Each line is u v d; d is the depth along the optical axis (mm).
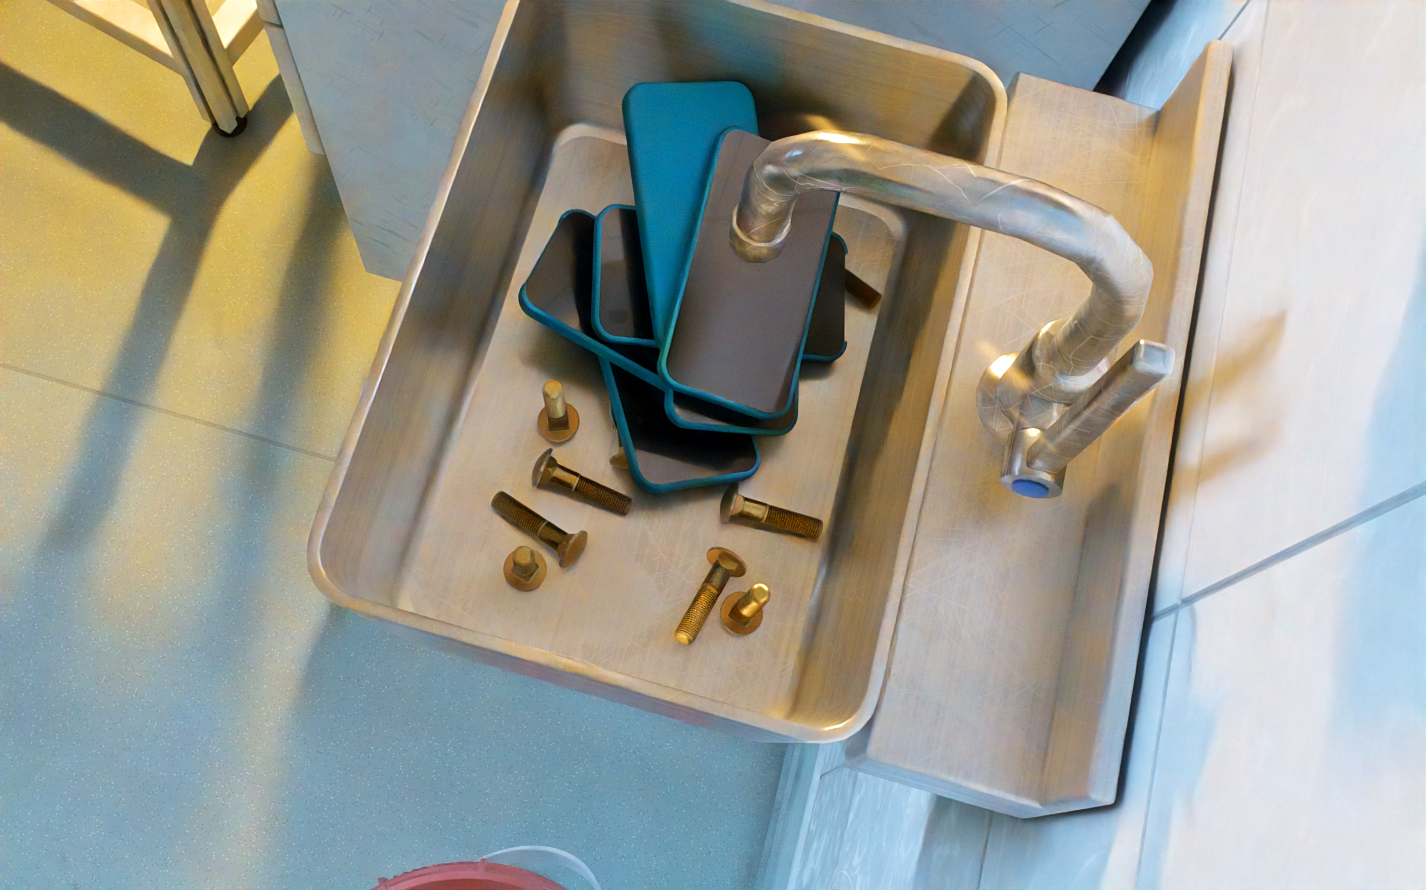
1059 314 645
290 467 1486
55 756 1377
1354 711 371
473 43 993
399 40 1016
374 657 1426
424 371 679
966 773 574
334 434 1501
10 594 1425
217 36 1459
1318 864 368
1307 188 505
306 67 1090
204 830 1362
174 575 1441
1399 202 428
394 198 1268
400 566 719
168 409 1499
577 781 1398
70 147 1593
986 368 634
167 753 1384
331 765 1389
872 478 699
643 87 721
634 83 769
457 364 735
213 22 1438
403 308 626
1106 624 546
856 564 675
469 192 680
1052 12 798
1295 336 479
